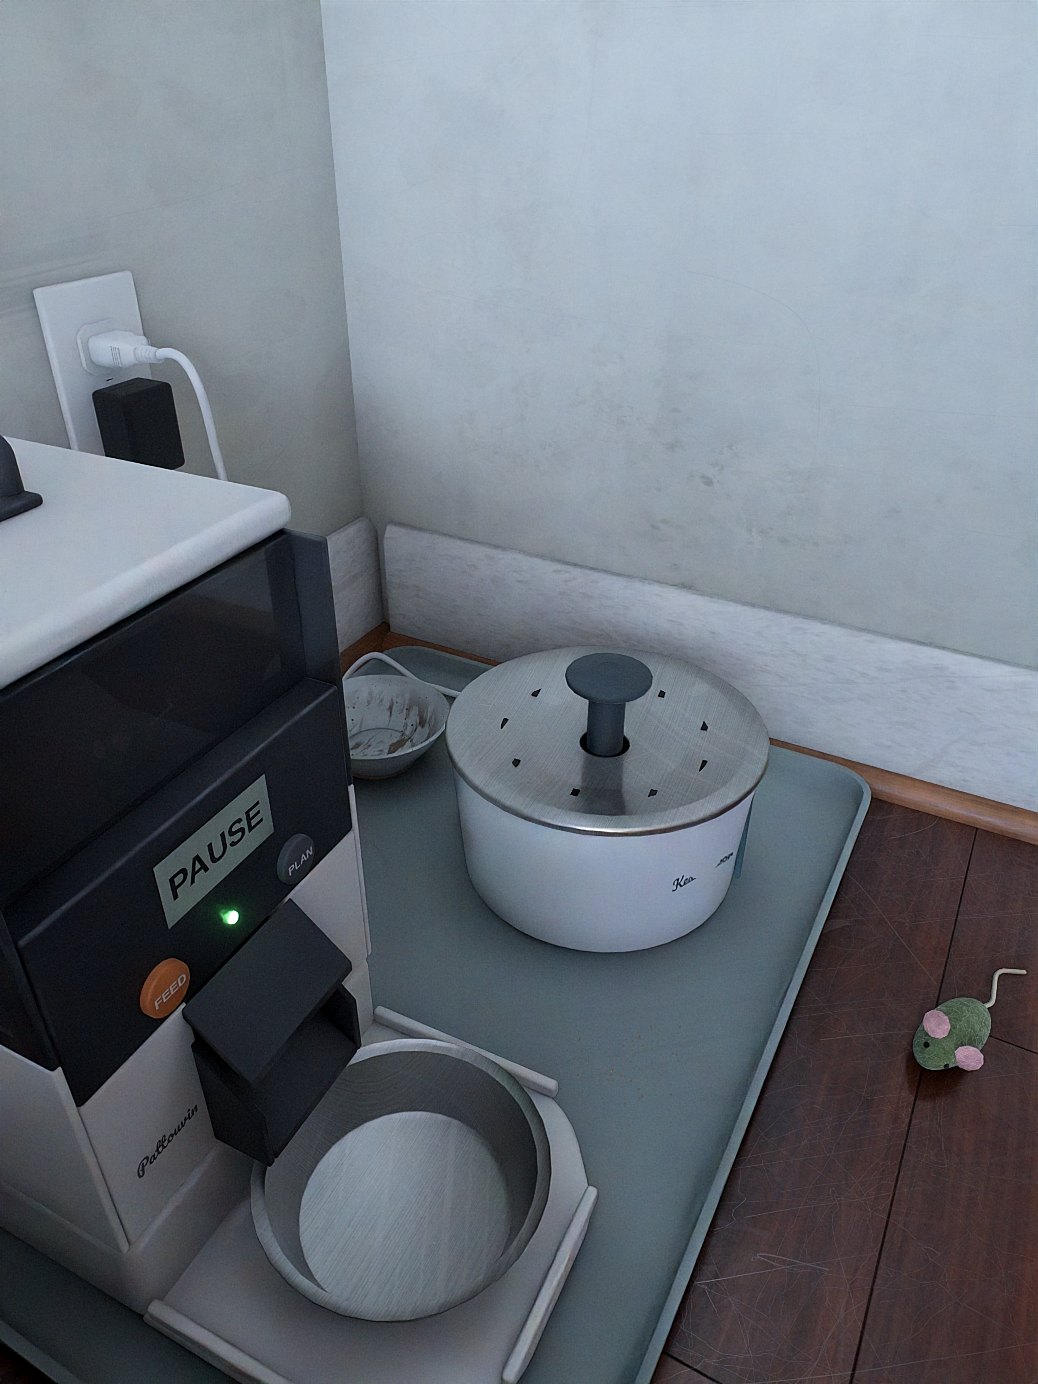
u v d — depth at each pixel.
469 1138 0.487
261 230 0.695
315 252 0.749
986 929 0.630
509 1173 0.467
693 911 0.603
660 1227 0.466
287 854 0.421
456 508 0.839
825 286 0.620
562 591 0.810
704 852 0.571
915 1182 0.488
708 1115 0.516
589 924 0.588
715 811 0.550
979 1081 0.536
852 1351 0.424
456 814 0.722
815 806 0.730
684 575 0.765
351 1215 0.454
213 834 0.377
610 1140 0.504
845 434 0.657
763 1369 0.418
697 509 0.733
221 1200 0.448
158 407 0.606
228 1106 0.408
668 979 0.592
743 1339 0.428
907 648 0.698
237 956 0.411
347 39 0.692
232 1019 0.396
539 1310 0.413
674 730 0.636
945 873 0.673
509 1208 0.456
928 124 0.555
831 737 0.754
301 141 0.707
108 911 0.336
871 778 0.743
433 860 0.680
